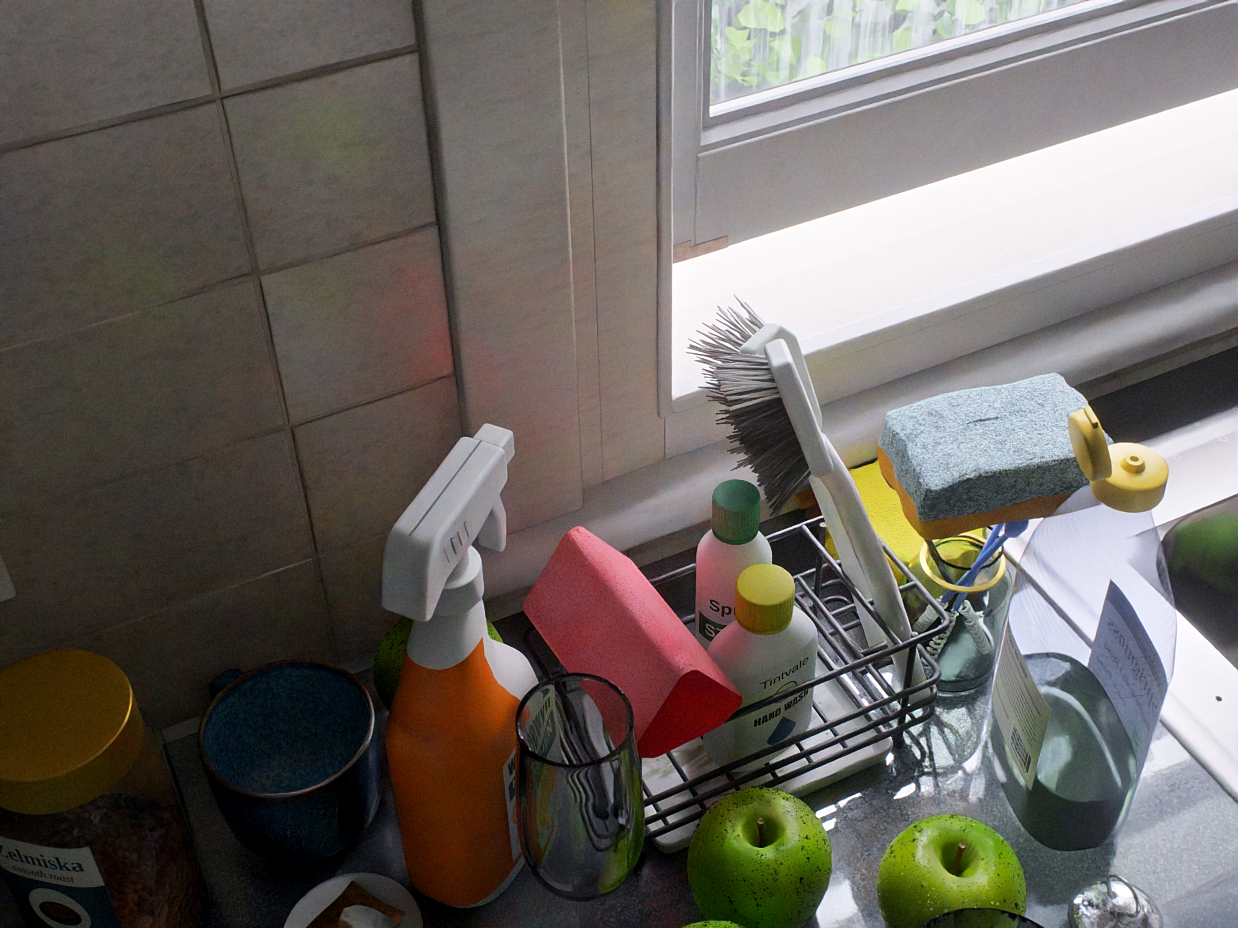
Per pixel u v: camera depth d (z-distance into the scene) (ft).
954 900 2.665
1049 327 3.721
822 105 3.212
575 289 3.012
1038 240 3.724
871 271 3.649
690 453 3.429
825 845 2.784
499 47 2.559
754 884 2.708
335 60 2.492
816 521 3.163
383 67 2.535
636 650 2.721
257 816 2.829
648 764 3.133
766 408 2.713
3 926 2.913
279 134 2.524
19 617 2.876
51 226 2.448
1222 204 3.775
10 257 2.449
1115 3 3.435
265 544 3.031
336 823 2.889
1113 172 3.925
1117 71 3.501
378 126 2.595
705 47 3.024
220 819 3.071
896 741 3.150
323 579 3.155
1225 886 2.926
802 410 2.662
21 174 2.377
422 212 2.735
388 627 3.319
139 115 2.408
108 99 2.366
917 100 3.289
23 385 2.594
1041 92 3.436
